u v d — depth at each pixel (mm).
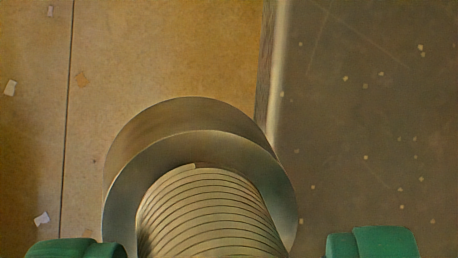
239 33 1017
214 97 1020
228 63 1019
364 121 197
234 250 96
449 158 203
